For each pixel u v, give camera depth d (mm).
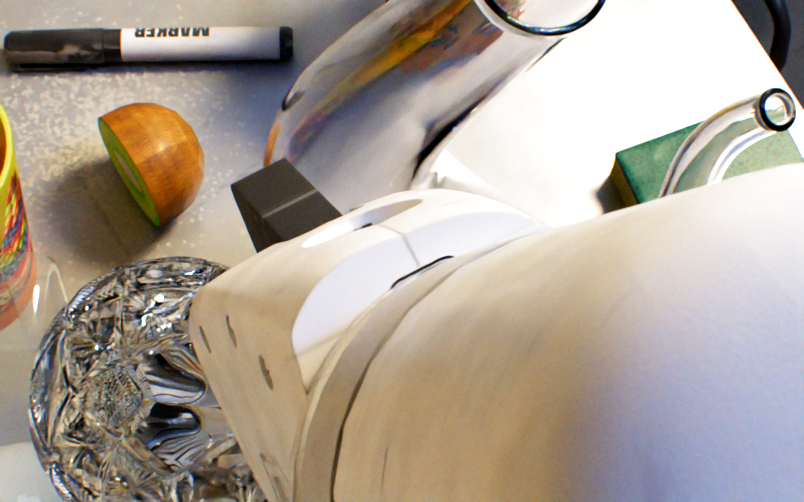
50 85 1005
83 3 1023
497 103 1005
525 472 191
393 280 328
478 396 213
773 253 189
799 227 191
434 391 234
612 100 1007
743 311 187
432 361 244
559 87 1009
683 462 184
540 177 990
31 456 891
